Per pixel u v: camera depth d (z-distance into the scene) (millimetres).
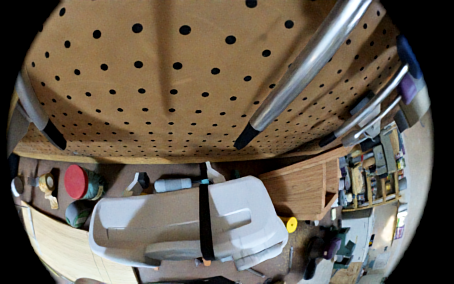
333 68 73
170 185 293
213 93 103
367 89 88
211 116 136
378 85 73
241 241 86
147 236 85
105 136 133
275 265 319
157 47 55
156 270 212
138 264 68
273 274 301
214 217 106
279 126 183
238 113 137
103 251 53
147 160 280
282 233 98
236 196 123
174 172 336
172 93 94
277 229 103
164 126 141
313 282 1102
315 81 92
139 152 210
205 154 274
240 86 98
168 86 86
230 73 84
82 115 82
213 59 71
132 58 56
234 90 102
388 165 373
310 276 273
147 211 104
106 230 77
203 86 93
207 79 87
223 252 79
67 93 51
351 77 77
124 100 87
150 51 56
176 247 70
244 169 414
